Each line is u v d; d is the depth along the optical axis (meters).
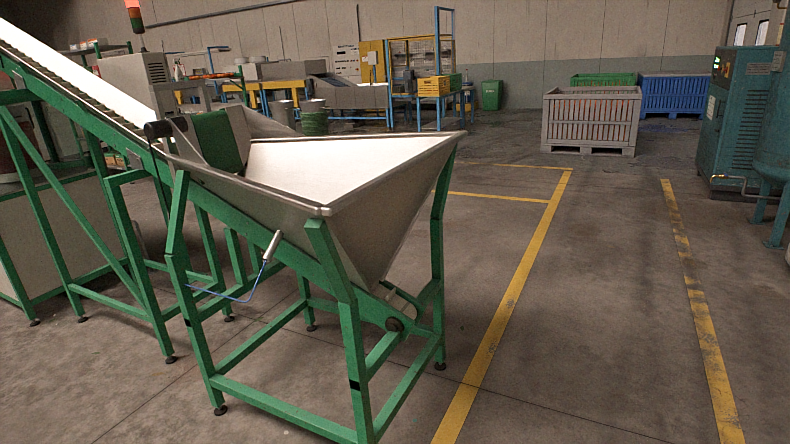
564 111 5.168
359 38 10.848
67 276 2.298
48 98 1.934
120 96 1.890
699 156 4.036
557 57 8.941
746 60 3.060
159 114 1.491
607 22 8.273
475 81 9.953
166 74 2.296
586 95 4.974
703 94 6.933
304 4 11.308
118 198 1.696
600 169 4.613
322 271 1.469
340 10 10.885
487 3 9.189
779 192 3.258
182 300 1.475
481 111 9.601
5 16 18.136
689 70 7.654
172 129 1.398
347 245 1.060
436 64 7.008
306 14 11.393
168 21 13.829
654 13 7.853
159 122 1.366
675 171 4.371
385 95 7.678
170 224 1.421
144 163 1.742
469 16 9.468
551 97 5.167
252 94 9.133
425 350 1.687
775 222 2.638
